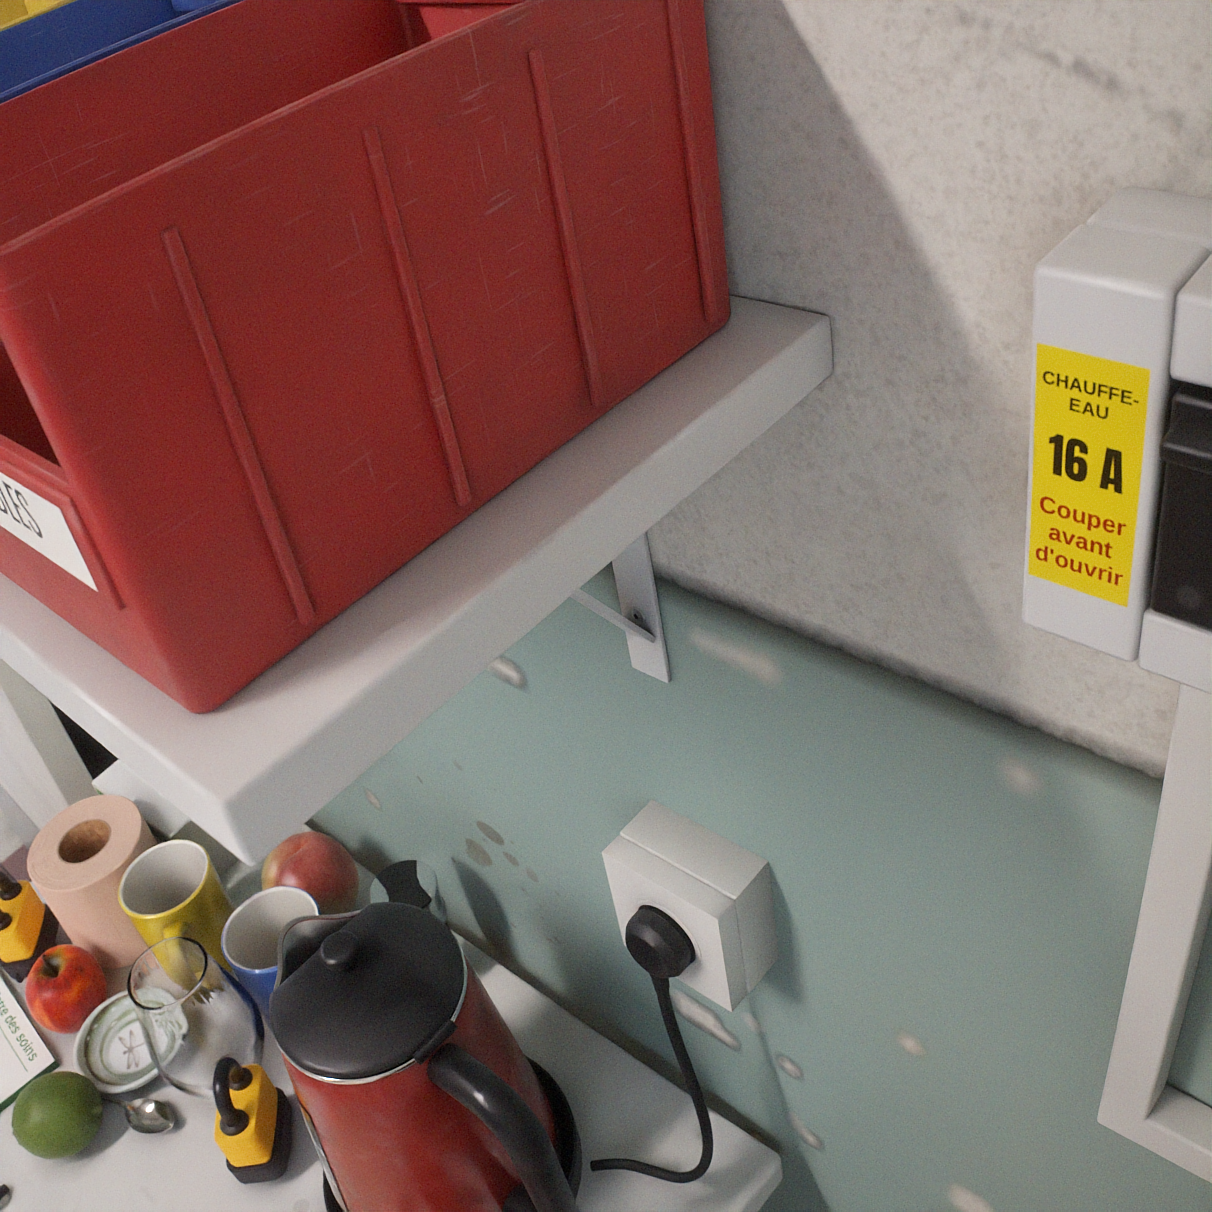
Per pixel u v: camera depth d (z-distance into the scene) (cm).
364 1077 66.5
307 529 31.6
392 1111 68.0
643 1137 83.7
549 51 32.3
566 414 37.7
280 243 28.2
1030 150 33.9
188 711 31.6
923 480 43.5
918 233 38.1
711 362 40.8
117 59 37.8
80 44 52.0
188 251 26.4
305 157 27.9
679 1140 83.1
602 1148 83.6
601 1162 81.5
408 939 72.1
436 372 32.8
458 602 33.1
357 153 28.9
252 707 31.2
